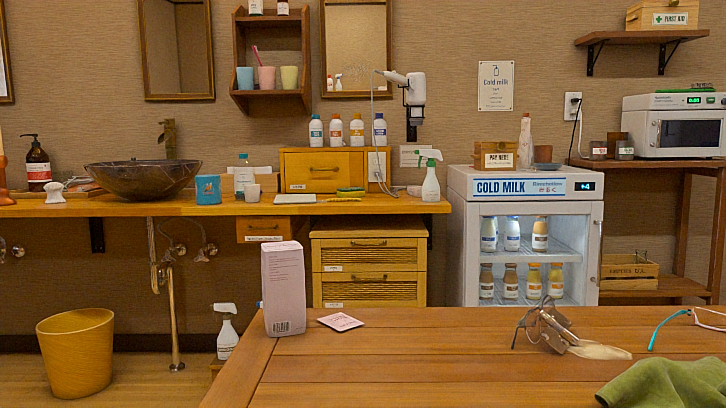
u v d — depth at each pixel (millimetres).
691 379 489
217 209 1700
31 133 2199
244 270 2273
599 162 1889
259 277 2277
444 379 576
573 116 2142
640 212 2204
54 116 2186
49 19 2127
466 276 1729
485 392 546
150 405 1873
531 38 2105
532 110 2148
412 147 2178
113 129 2190
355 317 770
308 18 2071
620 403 500
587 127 2155
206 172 2211
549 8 2086
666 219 2207
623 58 2110
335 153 1985
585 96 2136
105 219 2250
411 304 1742
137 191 1783
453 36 2109
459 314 776
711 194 2187
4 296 2311
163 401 1899
